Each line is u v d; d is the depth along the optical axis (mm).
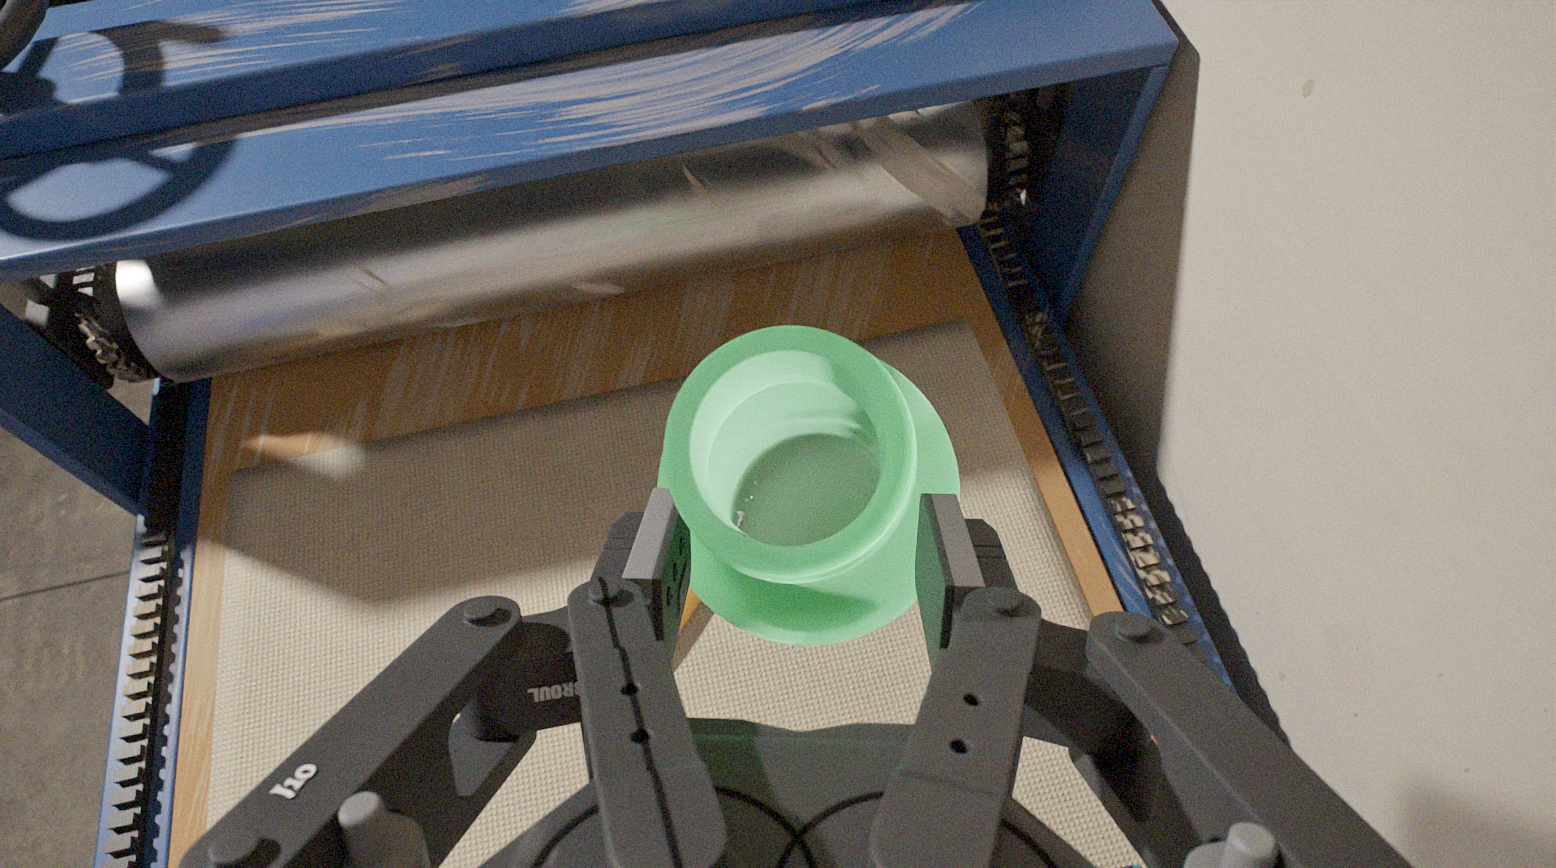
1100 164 559
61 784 1344
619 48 484
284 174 447
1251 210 466
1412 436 393
